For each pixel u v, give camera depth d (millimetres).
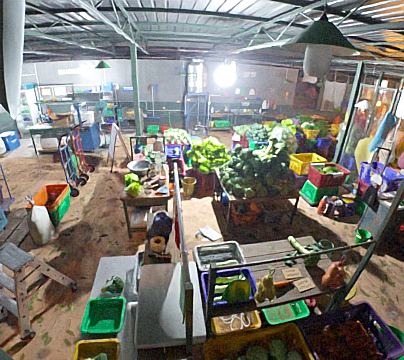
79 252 2748
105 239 3011
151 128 8238
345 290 1558
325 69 744
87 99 7420
